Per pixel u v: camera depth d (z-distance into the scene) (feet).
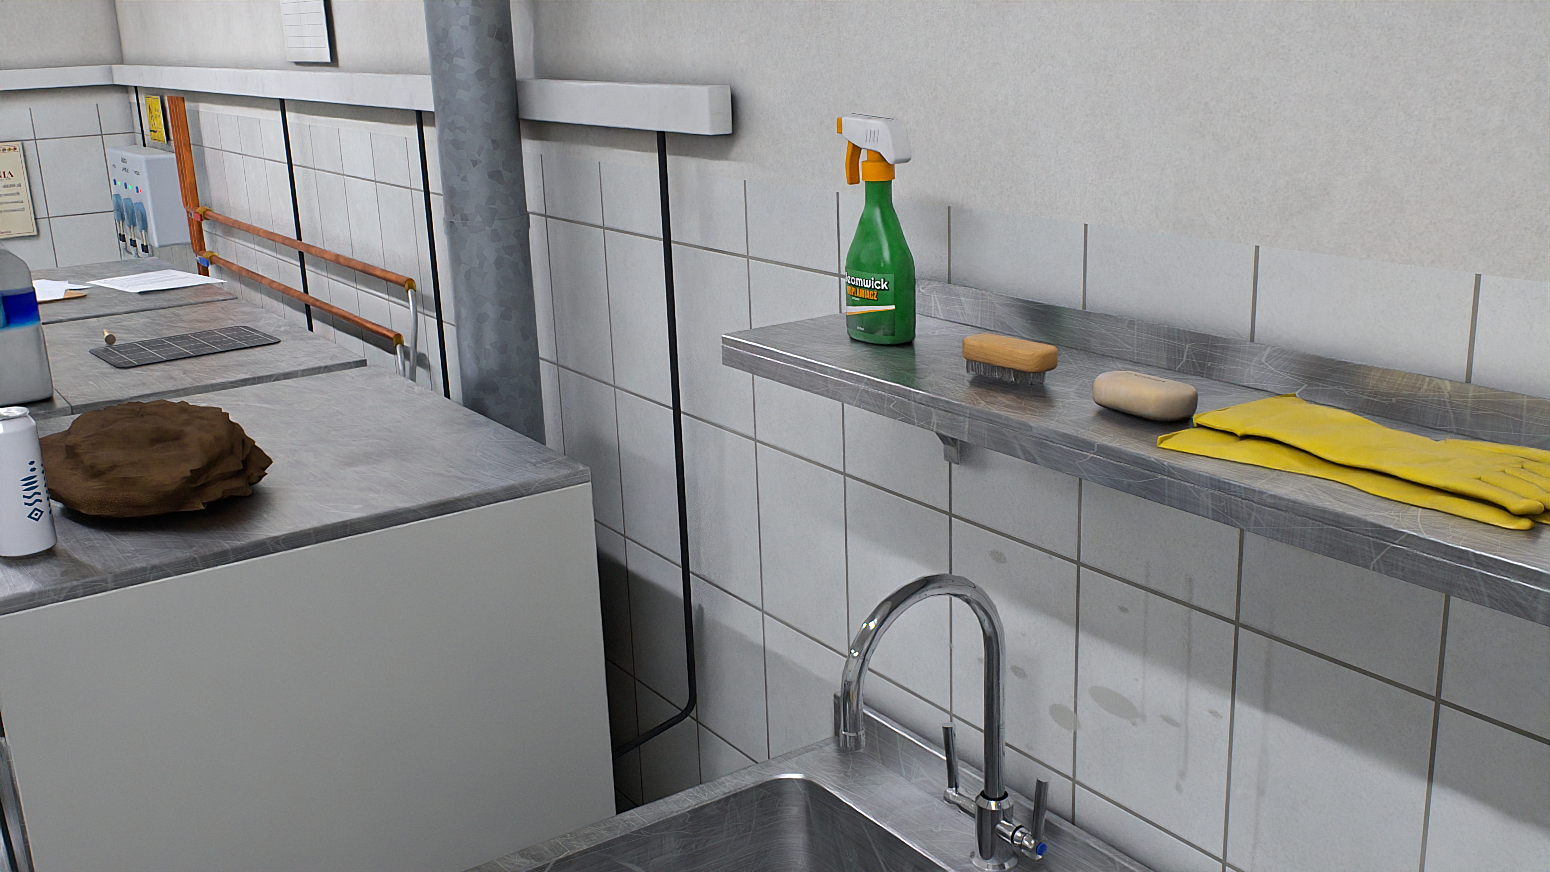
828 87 5.650
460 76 7.328
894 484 5.769
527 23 7.676
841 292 5.825
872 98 5.442
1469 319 3.663
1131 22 4.373
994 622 5.029
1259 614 4.385
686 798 5.844
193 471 5.911
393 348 10.345
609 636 8.238
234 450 6.143
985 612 5.000
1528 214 3.492
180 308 10.438
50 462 6.120
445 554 6.082
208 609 5.575
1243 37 4.059
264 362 8.638
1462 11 3.533
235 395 7.882
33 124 15.506
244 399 7.788
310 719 5.898
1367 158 3.814
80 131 15.770
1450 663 3.885
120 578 5.370
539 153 7.842
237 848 5.837
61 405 7.813
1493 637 3.769
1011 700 5.419
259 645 5.716
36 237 15.744
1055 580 5.100
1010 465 5.184
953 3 4.990
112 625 5.388
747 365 5.053
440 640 6.150
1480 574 2.925
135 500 5.829
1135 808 4.980
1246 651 4.452
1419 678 3.971
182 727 5.613
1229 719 4.559
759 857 6.019
